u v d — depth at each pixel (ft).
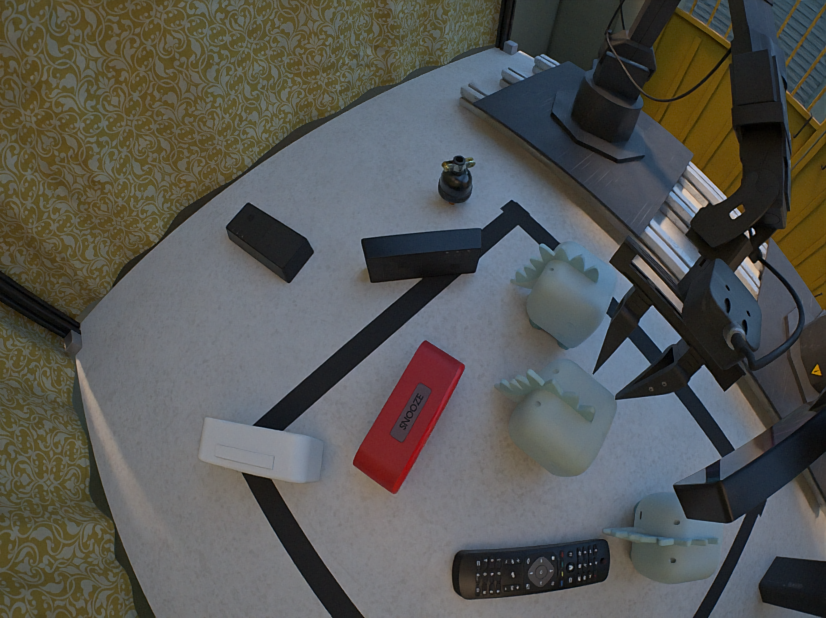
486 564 0.964
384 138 1.854
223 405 1.256
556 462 0.914
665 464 1.114
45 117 0.727
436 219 1.597
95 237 1.305
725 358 0.429
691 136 5.029
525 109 1.751
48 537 0.642
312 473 1.023
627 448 1.156
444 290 1.444
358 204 1.646
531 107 1.762
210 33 1.090
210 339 1.372
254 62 1.398
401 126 1.899
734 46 0.468
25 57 0.513
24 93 0.593
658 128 1.769
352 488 1.138
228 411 1.246
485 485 1.135
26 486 0.699
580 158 1.583
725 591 0.841
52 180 0.929
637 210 1.446
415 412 1.027
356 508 1.110
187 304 1.447
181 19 0.929
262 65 1.449
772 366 1.093
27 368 0.953
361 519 1.095
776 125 0.415
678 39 3.975
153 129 1.242
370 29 1.713
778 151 0.409
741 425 1.139
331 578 1.007
